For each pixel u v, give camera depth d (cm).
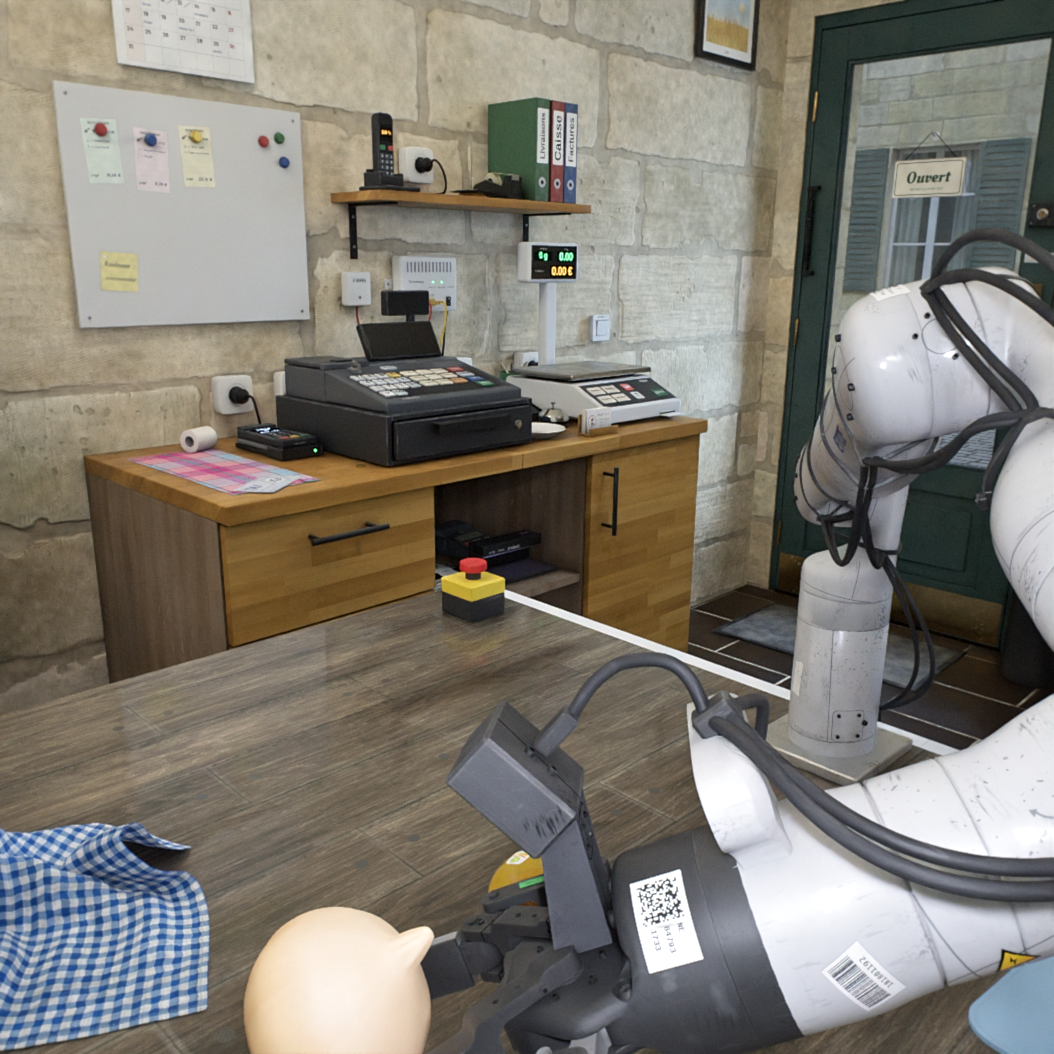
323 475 185.9
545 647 133.0
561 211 259.7
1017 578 41.2
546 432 223.4
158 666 194.3
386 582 192.2
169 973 71.3
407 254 251.3
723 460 377.6
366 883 82.2
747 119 344.9
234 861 85.0
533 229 281.5
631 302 319.2
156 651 193.6
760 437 390.9
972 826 30.7
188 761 101.8
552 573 238.8
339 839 88.4
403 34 237.5
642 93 302.9
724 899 31.9
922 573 356.0
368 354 217.3
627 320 319.8
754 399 384.9
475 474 200.9
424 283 251.3
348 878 82.9
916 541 354.6
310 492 172.9
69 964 71.7
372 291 245.8
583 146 289.5
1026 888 25.1
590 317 304.8
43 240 189.0
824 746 101.5
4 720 110.3
